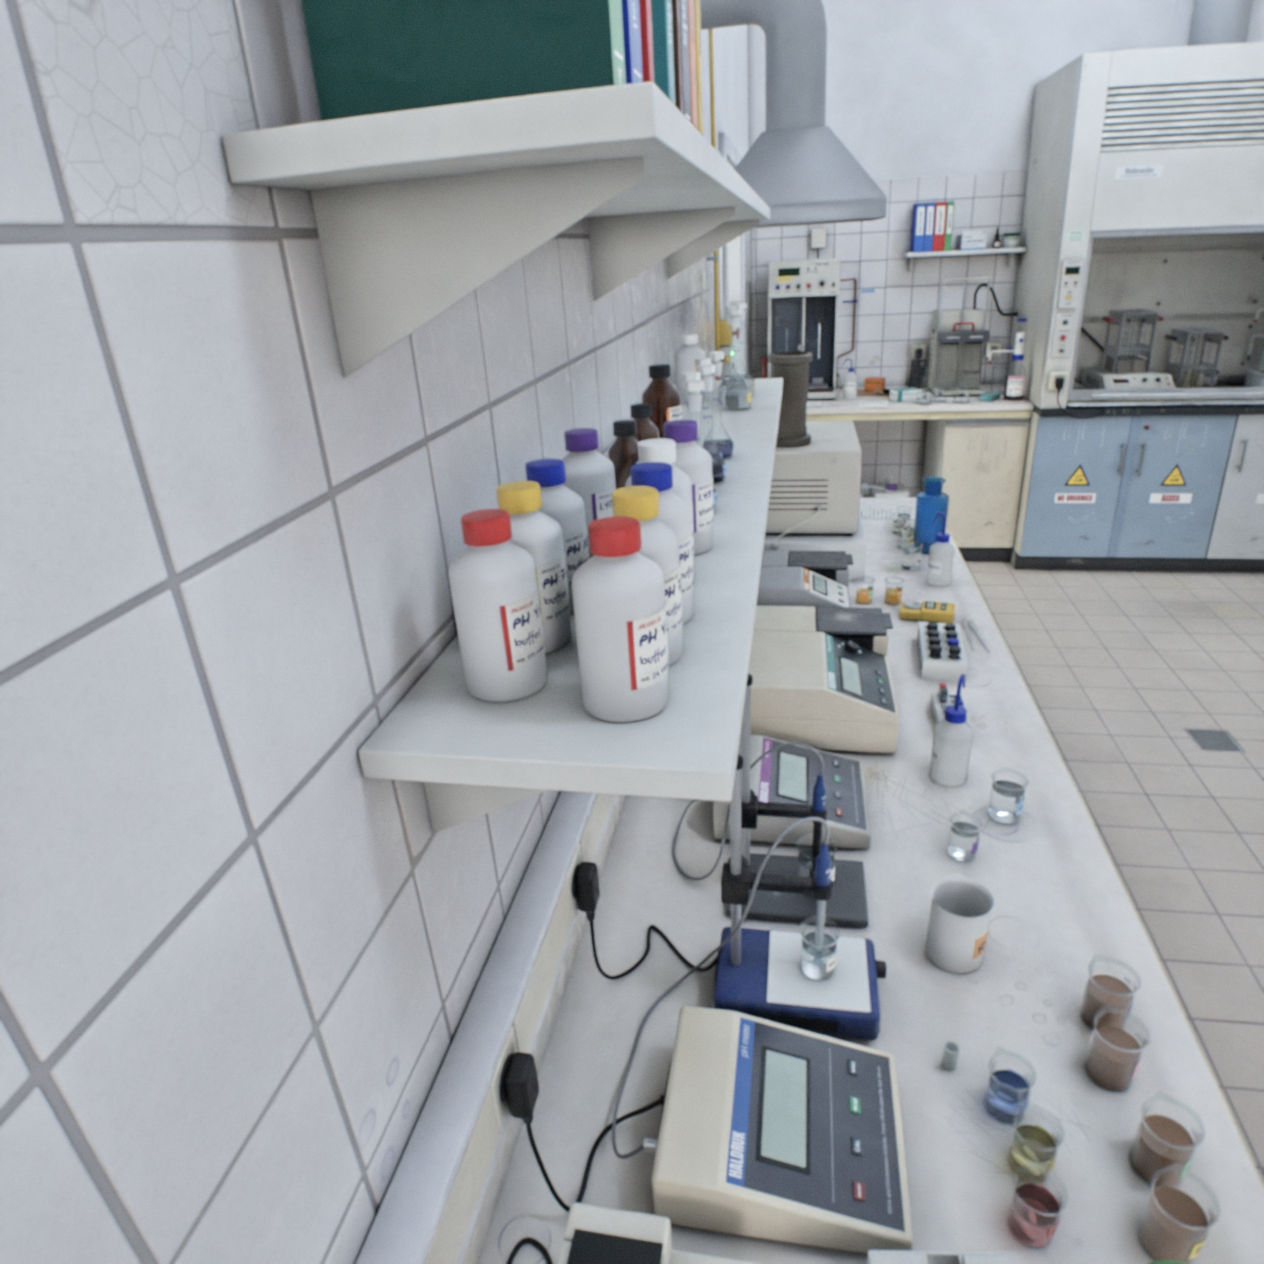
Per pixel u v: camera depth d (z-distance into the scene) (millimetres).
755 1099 815
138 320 359
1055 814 1289
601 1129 871
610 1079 925
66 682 328
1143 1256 717
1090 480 4258
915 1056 924
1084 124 3609
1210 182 3605
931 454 4869
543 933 840
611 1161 838
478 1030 730
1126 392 4072
